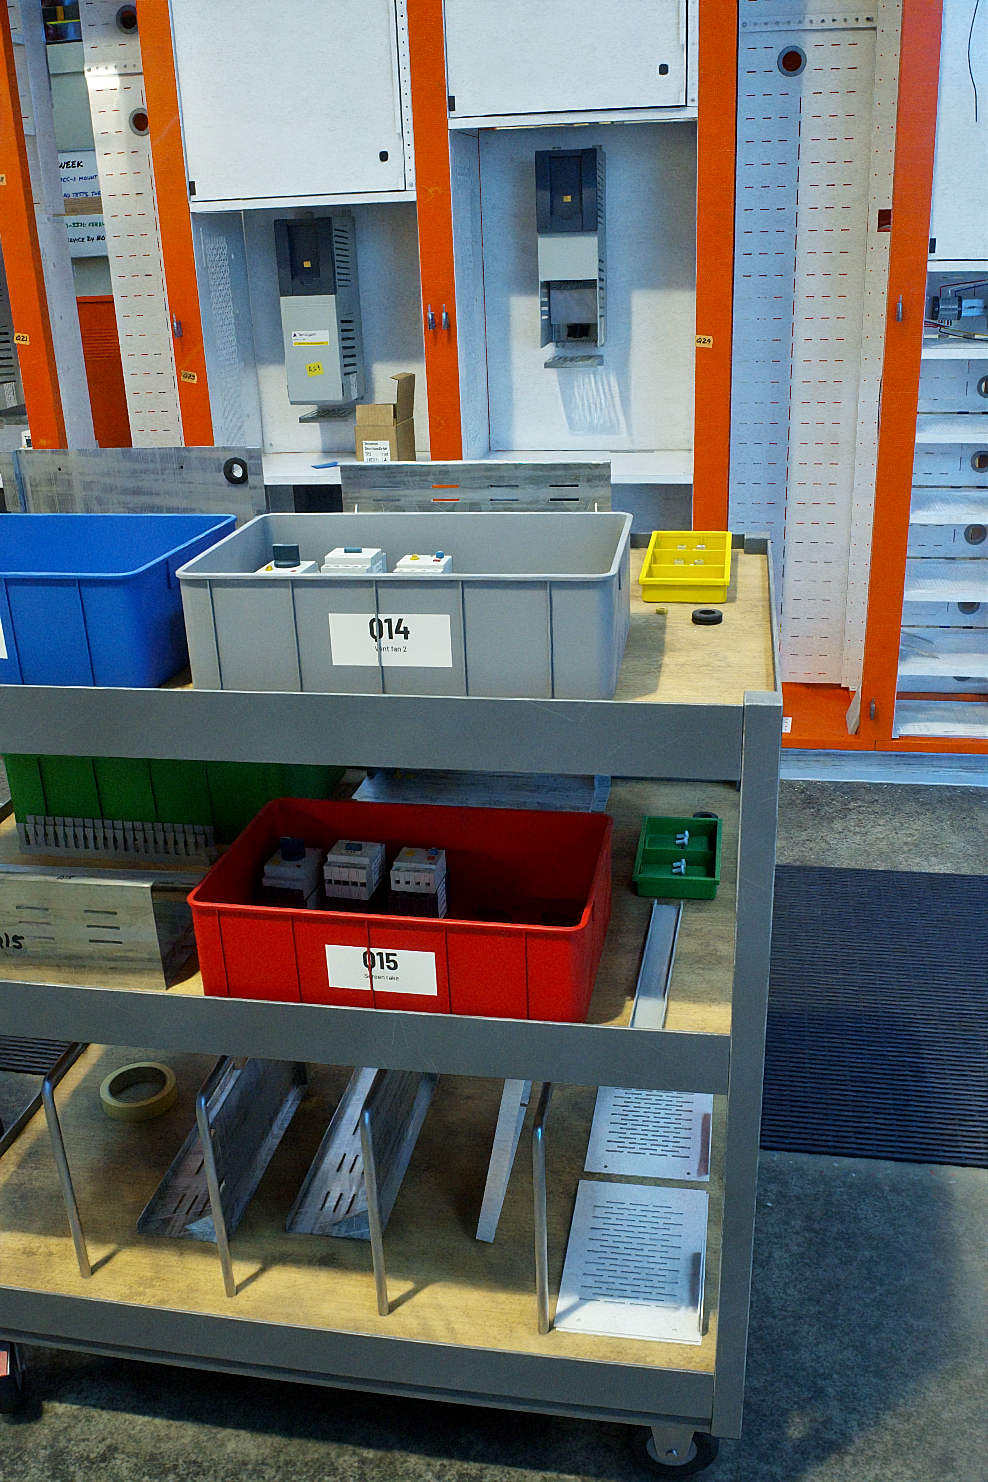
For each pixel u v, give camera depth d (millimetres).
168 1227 1495
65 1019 1229
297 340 3056
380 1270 1340
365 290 3192
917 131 2556
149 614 1104
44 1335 1414
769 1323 1583
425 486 1518
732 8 2532
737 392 3185
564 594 1019
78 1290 1408
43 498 1488
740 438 3225
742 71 2914
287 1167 1590
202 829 1486
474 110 2700
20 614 1105
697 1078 1127
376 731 1056
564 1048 1140
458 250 2851
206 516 1281
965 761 3051
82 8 3109
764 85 2917
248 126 2792
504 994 1139
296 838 1321
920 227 2622
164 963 1270
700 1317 1344
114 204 3277
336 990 1173
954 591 2905
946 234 2630
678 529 3278
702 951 1267
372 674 1070
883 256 2994
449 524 1246
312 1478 1402
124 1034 1223
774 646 1125
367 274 3176
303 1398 1504
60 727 1108
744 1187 1162
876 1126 1906
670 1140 1609
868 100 2890
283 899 1293
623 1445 1429
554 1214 1498
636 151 2964
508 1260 1433
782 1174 1834
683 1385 1267
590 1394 1294
